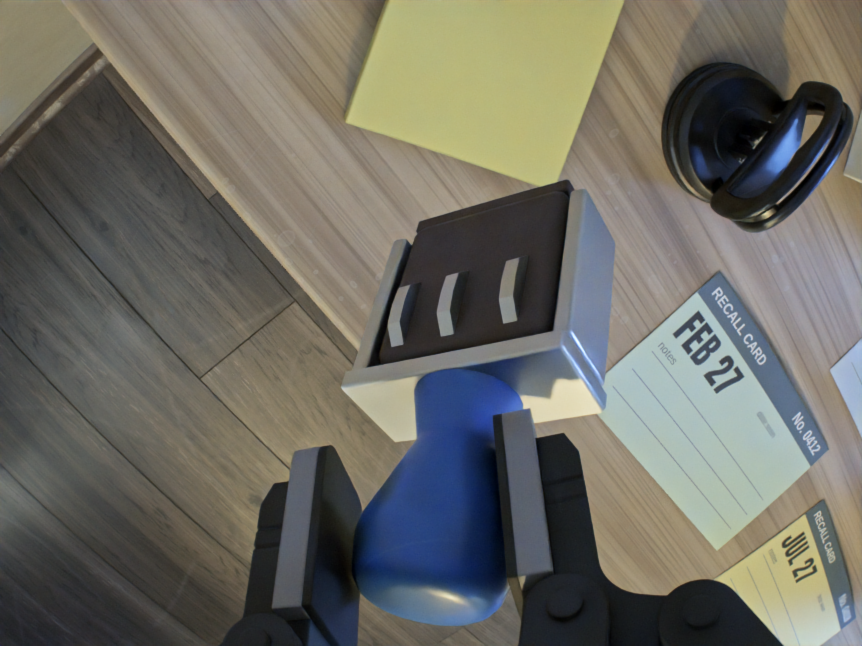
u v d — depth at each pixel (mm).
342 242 282
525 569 112
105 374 1072
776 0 276
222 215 1026
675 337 318
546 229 166
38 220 981
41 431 1084
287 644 109
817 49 285
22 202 968
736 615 95
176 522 1173
